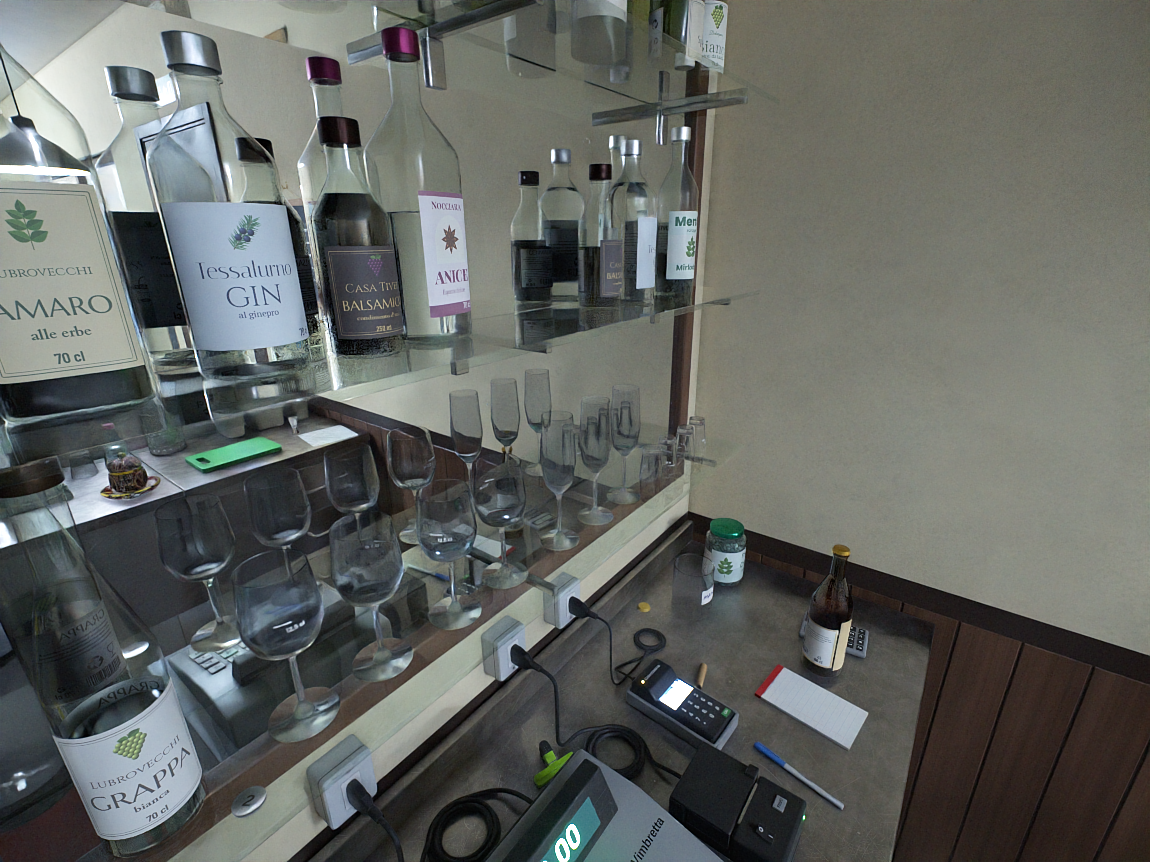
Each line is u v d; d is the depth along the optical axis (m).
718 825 0.716
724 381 1.362
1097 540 1.002
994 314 1.002
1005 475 1.060
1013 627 1.124
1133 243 0.871
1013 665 1.145
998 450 1.056
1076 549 1.024
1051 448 1.005
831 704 0.993
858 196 1.080
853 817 0.807
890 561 1.238
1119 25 0.817
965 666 1.203
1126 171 0.854
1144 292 0.878
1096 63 0.842
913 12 0.954
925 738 1.304
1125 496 0.961
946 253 1.020
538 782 0.855
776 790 0.760
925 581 1.204
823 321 1.183
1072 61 0.856
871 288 1.111
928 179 1.006
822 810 0.817
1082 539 1.015
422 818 0.811
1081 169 0.883
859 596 1.305
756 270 1.240
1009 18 0.885
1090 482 0.985
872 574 1.271
